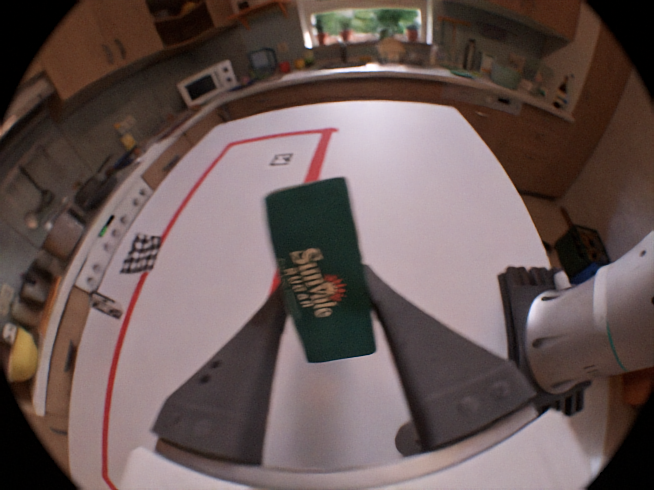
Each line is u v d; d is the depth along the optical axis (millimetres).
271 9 800
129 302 337
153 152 684
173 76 995
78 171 517
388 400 204
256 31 959
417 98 939
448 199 373
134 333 289
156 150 698
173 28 679
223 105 1139
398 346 54
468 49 788
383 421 188
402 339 55
